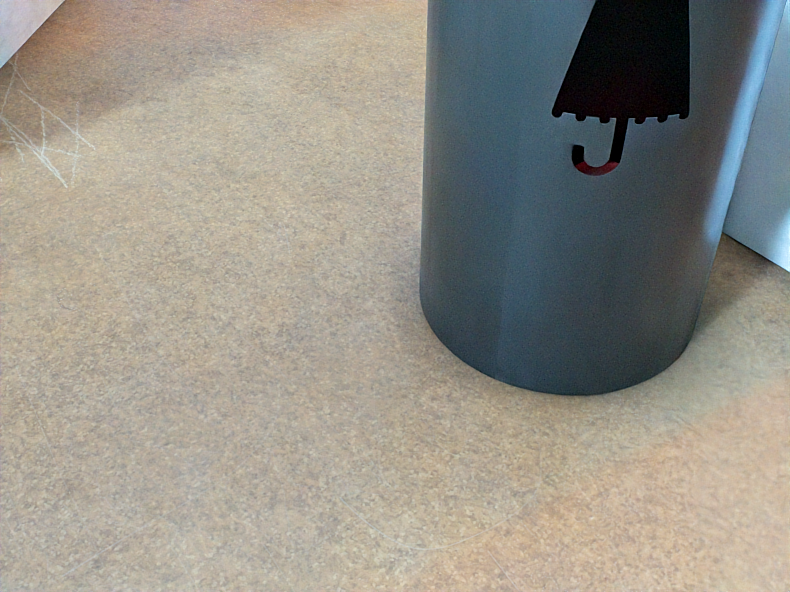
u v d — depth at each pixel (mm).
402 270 955
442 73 721
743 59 657
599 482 778
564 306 773
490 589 710
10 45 1231
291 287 937
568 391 836
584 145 674
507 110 681
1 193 1037
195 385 848
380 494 769
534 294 772
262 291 932
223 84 1193
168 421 819
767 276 953
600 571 721
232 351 877
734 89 672
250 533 742
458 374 859
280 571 720
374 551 732
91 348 878
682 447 804
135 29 1288
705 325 905
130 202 1028
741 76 668
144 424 817
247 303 921
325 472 783
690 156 691
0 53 1212
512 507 761
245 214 1015
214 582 713
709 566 725
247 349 879
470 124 713
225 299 924
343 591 708
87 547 732
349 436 809
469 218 765
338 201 1031
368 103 1165
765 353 880
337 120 1139
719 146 702
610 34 884
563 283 758
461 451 799
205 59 1235
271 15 1317
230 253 971
